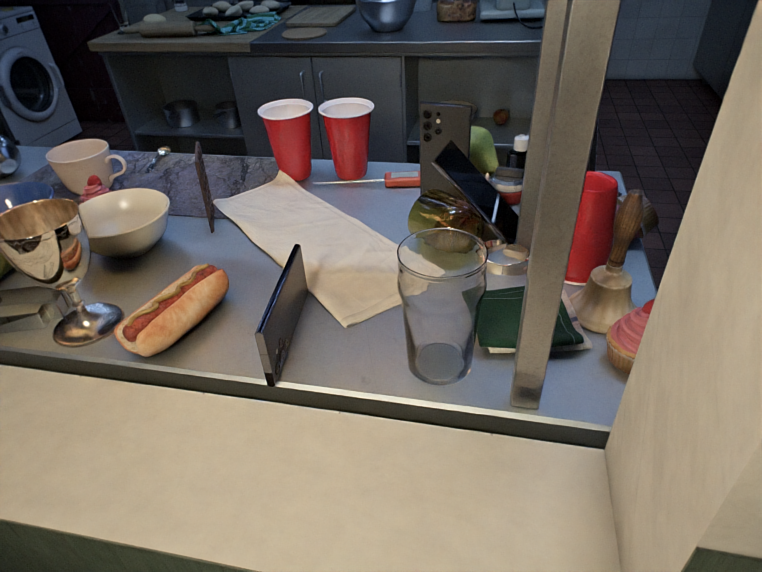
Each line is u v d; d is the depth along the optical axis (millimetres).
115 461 504
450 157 748
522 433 536
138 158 1082
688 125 3549
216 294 662
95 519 458
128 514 460
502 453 488
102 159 925
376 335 626
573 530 428
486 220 740
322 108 916
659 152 3248
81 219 589
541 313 454
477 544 423
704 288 294
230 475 485
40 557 498
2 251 558
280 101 941
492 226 742
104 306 693
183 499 469
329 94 2281
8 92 3376
